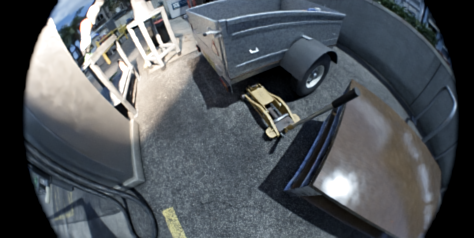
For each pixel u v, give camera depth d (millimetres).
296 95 1053
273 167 771
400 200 175
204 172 791
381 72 1140
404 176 218
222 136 918
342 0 1034
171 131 979
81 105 387
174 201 688
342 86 1076
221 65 750
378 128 363
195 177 775
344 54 1417
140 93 1316
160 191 724
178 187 741
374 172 281
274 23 592
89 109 459
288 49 773
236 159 822
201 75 1312
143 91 1326
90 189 363
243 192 707
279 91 1091
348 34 1359
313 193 361
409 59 575
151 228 565
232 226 597
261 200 671
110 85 754
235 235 564
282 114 927
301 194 472
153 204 669
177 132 968
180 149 889
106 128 595
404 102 870
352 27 1214
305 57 696
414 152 243
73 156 273
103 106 619
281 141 856
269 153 822
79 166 325
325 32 805
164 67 1480
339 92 1037
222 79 879
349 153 340
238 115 999
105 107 641
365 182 274
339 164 329
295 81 846
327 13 630
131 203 656
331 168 328
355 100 450
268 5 1229
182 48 1785
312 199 504
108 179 545
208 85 1213
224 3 1032
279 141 858
